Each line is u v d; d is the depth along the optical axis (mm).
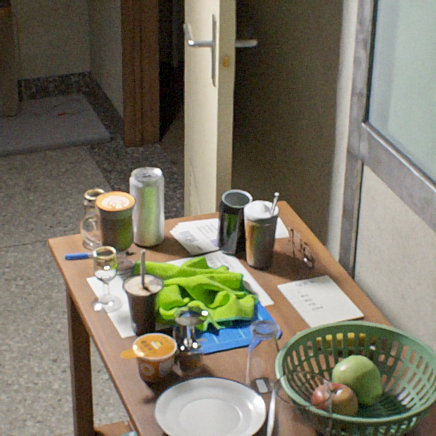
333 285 2270
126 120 4370
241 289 2249
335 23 2556
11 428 3006
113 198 2268
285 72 2864
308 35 2701
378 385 1920
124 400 1964
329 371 1992
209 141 2759
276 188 3040
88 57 4777
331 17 2570
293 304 2211
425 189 2189
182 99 4820
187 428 1891
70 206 4027
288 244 2412
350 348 2002
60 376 3201
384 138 2331
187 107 3364
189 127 3319
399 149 2286
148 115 4392
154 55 4287
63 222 3931
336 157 2660
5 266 3685
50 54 4715
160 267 2309
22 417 3046
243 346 2101
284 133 2931
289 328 2151
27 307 3488
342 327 1993
